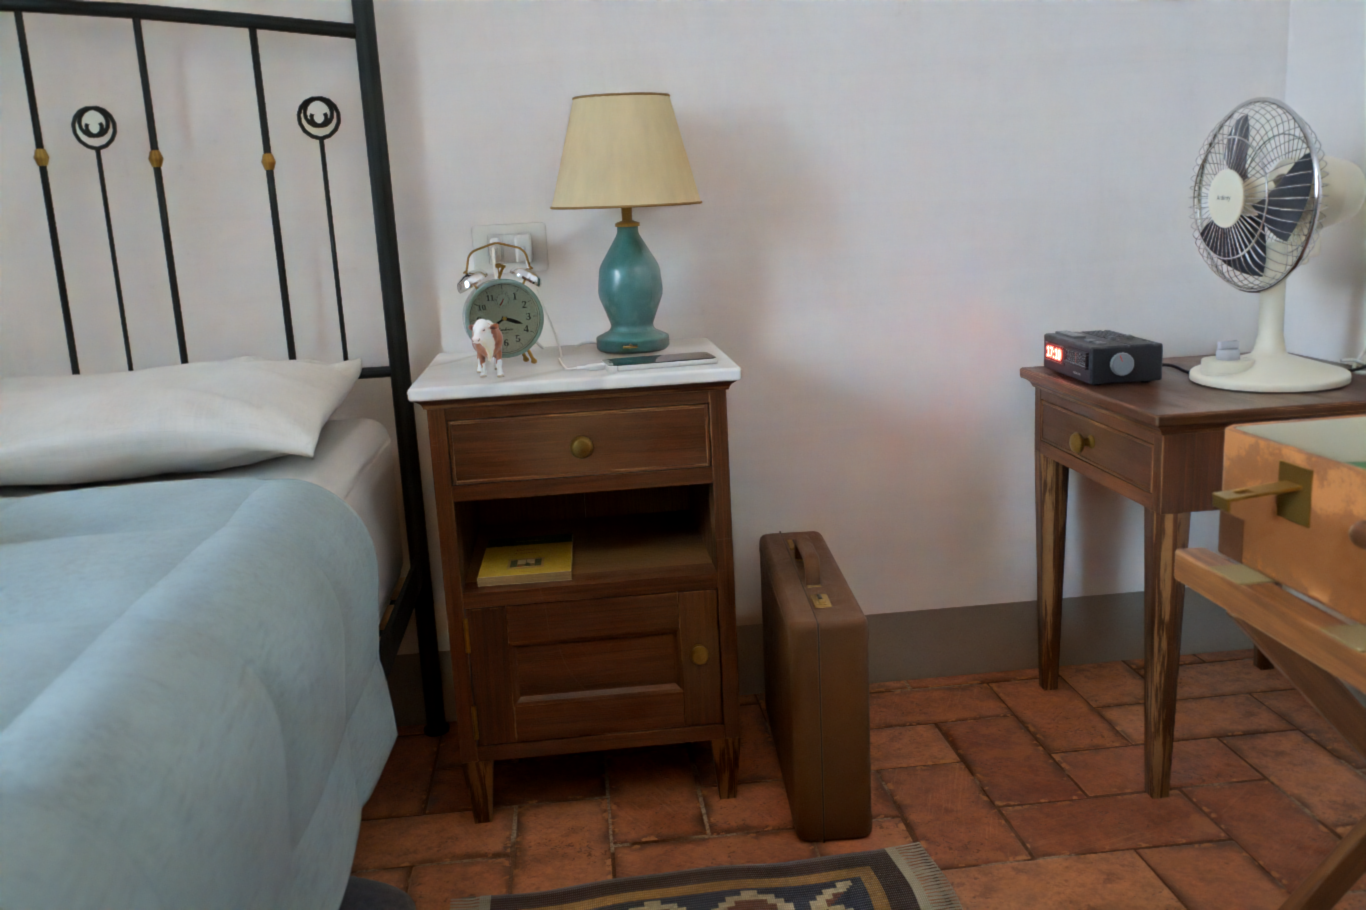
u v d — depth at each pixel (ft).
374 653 4.147
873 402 6.434
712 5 5.922
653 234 6.124
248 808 2.444
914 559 6.648
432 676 6.298
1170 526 5.057
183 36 5.696
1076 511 6.691
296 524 3.669
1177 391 5.386
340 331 5.919
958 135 6.185
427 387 4.931
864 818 5.120
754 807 5.468
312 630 3.183
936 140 6.178
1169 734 5.290
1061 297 6.424
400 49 5.811
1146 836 5.059
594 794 5.665
